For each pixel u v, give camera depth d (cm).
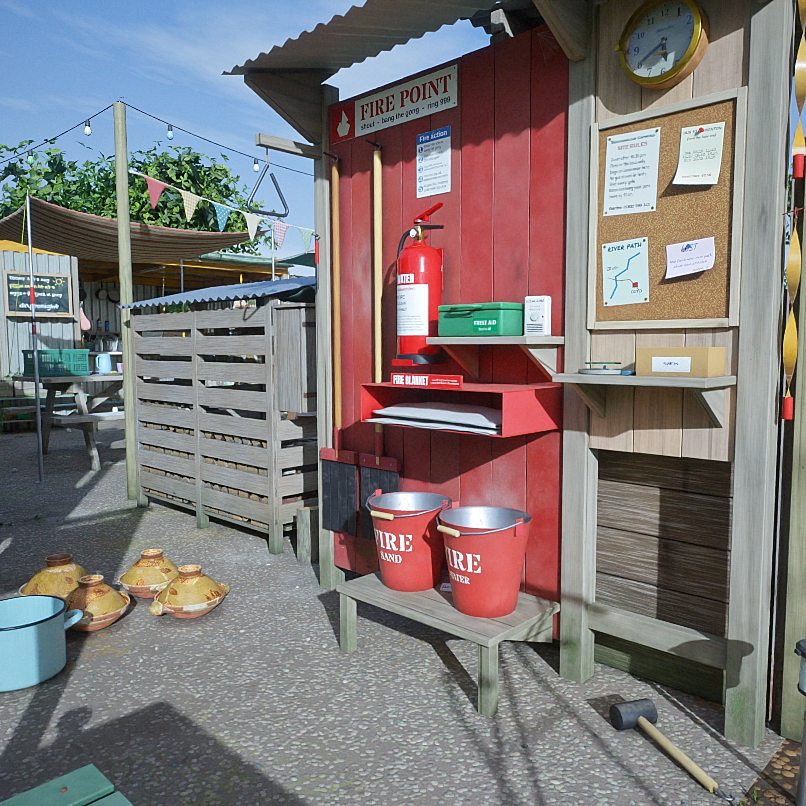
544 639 208.7
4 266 798.8
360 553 270.8
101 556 329.8
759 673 170.6
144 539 358.5
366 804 151.2
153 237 576.6
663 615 202.0
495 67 213.1
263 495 345.3
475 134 220.0
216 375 357.3
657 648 190.8
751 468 167.9
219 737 177.3
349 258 264.6
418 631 242.4
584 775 161.1
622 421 191.6
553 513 209.0
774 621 176.9
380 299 250.5
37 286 818.5
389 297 251.1
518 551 196.9
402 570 217.6
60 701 195.5
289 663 218.3
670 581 199.8
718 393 169.3
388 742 174.8
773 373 165.1
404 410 216.6
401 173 243.1
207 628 245.5
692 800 152.2
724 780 159.1
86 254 602.2
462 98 222.6
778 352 167.0
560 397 203.8
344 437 273.3
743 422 168.5
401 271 222.6
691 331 177.0
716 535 190.0
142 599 273.8
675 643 187.1
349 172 261.5
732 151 166.5
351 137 258.8
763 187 162.1
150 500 448.7
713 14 168.5
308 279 359.7
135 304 403.1
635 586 207.4
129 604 268.6
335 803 151.6
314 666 216.2
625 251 186.6
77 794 86.9
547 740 175.4
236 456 349.2
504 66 210.9
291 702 194.5
